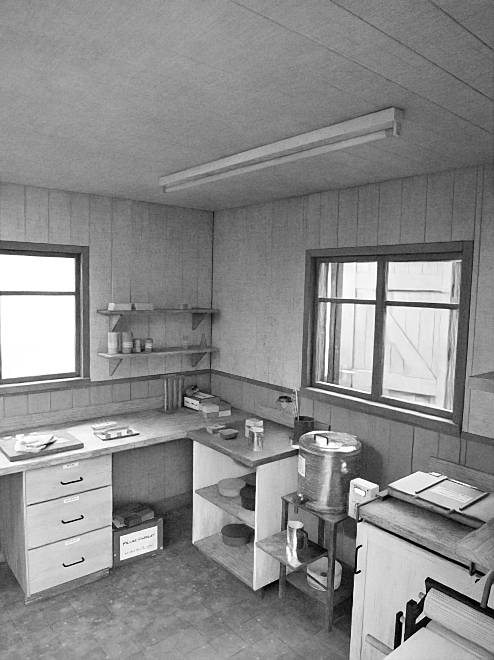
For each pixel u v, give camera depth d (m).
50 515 2.612
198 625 2.528
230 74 1.349
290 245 3.227
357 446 2.563
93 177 2.717
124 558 3.067
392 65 1.264
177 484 3.877
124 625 2.510
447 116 1.624
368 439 2.797
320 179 2.644
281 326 3.324
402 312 4.262
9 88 1.466
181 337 3.791
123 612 2.612
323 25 1.078
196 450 3.145
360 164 2.300
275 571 2.808
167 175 2.617
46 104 1.599
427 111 1.585
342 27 1.084
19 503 2.604
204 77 1.372
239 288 3.663
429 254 2.511
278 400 3.144
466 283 2.314
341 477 2.504
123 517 3.128
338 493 2.509
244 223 3.588
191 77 1.374
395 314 4.303
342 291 4.963
